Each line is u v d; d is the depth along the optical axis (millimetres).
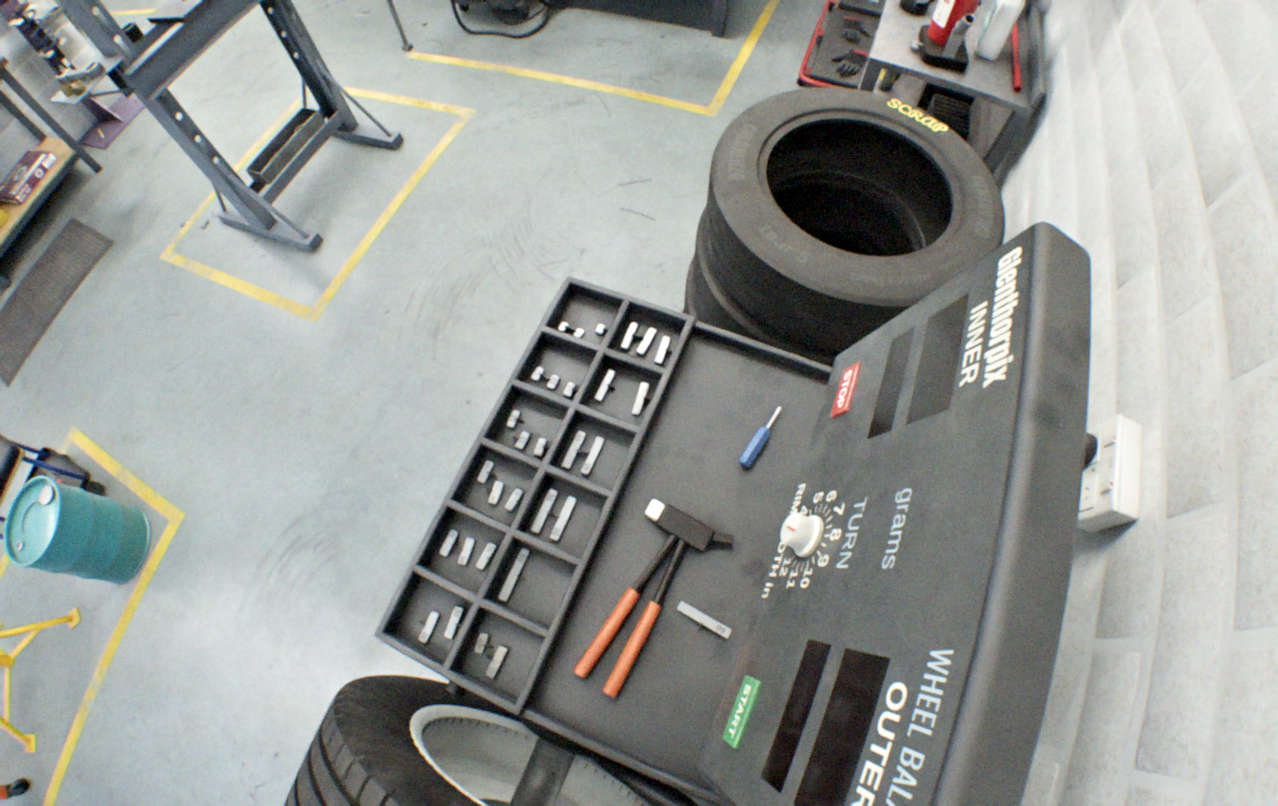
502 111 2326
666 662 654
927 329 443
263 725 1381
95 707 1387
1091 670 456
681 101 2290
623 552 710
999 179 1259
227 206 2150
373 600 1521
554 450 738
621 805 796
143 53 1386
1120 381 573
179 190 2307
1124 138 685
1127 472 489
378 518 1619
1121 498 479
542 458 766
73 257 2190
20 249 2294
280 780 1319
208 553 1592
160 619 1507
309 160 2293
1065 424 294
